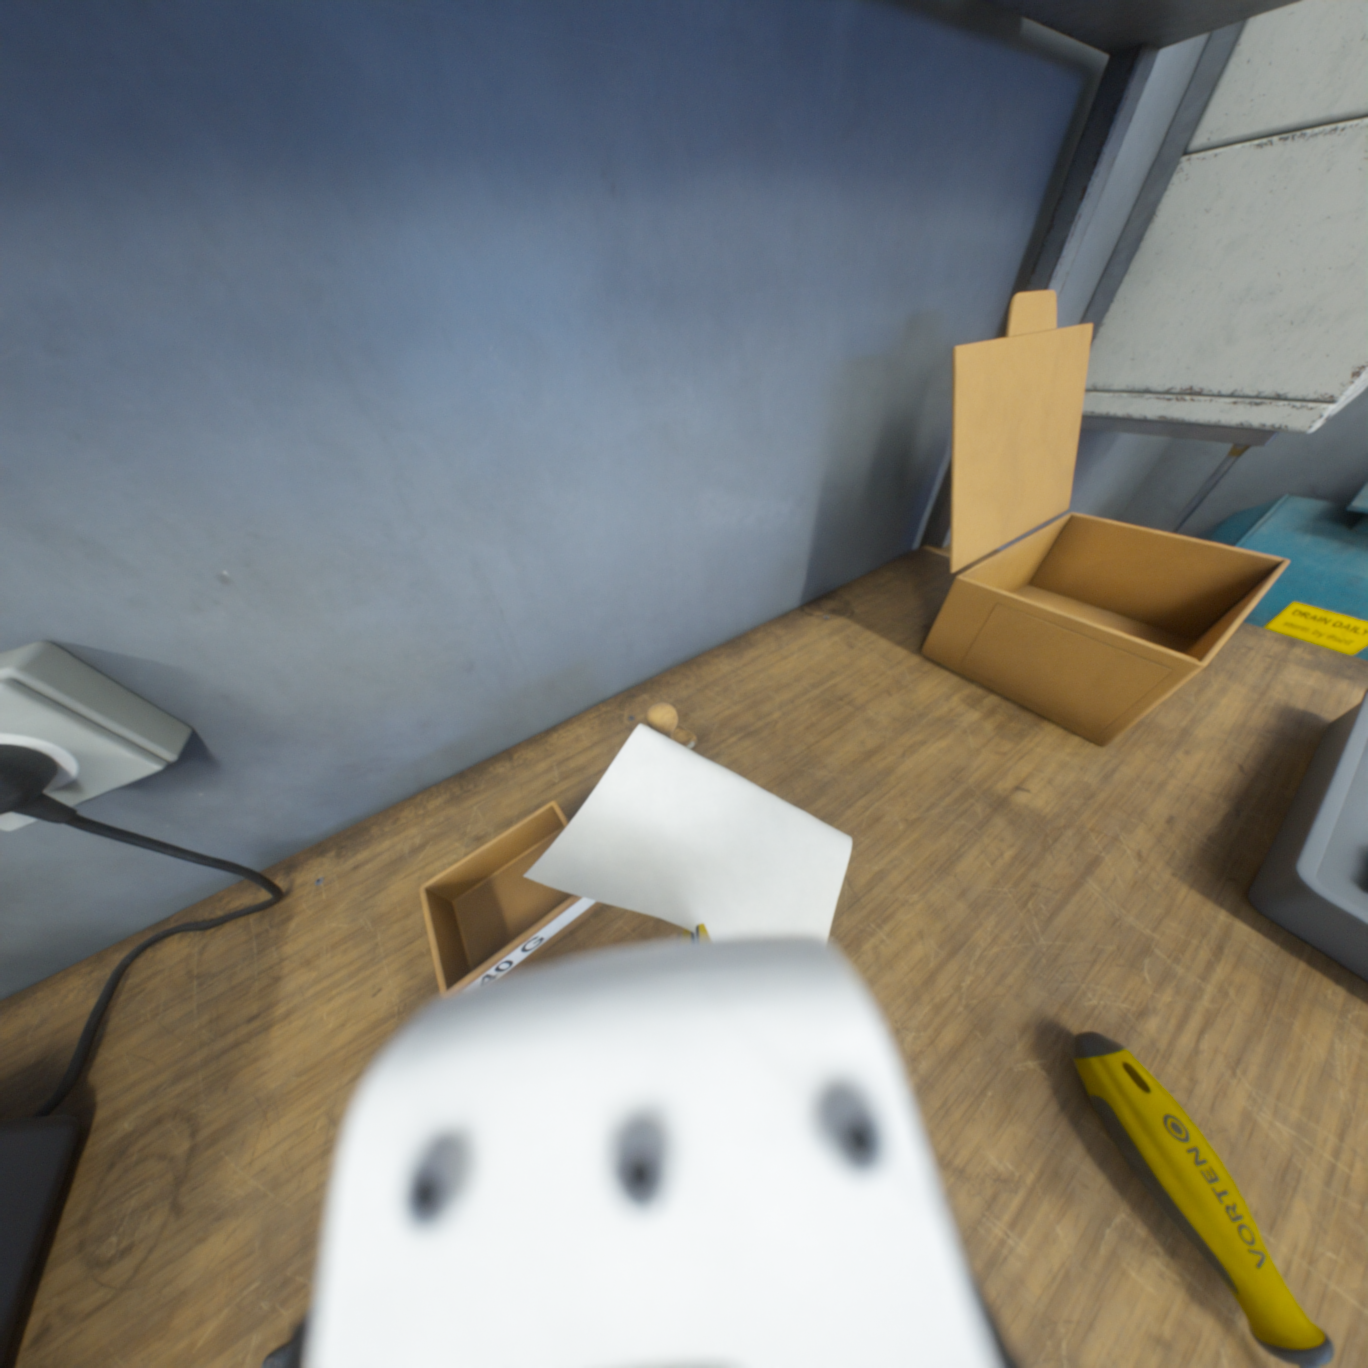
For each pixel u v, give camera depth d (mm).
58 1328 175
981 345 323
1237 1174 174
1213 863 272
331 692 310
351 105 166
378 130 174
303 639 279
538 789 386
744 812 304
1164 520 1320
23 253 145
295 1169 211
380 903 319
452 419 253
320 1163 212
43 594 200
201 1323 175
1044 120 346
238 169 161
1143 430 565
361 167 178
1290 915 231
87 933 311
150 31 133
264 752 308
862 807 335
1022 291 464
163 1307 179
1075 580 504
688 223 257
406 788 404
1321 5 326
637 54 201
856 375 406
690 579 450
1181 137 429
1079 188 376
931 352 444
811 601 587
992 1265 166
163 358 179
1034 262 427
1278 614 884
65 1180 214
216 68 145
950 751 366
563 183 216
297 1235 193
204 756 286
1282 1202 167
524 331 246
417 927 302
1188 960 235
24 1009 284
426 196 193
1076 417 430
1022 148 352
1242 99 384
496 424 267
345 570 269
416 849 352
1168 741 348
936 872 290
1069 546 493
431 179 191
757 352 336
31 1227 189
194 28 137
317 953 295
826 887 276
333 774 351
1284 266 411
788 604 586
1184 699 380
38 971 306
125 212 152
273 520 234
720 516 420
